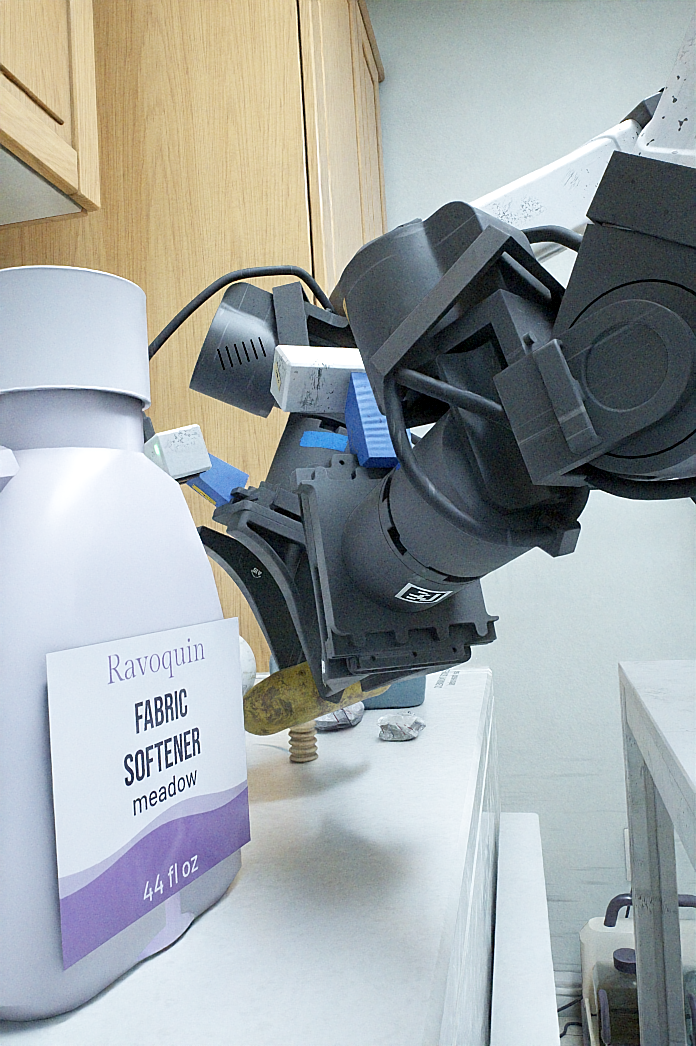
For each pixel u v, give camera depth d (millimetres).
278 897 327
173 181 1146
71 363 282
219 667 328
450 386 252
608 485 239
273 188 1114
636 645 1718
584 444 211
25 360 279
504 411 248
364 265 284
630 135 525
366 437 361
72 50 981
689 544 1698
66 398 284
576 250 271
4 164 885
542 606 1760
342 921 303
